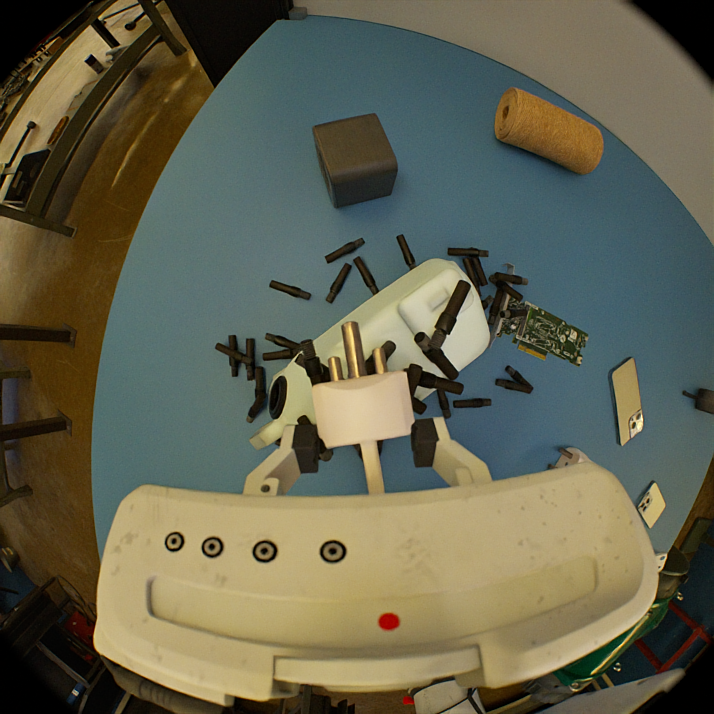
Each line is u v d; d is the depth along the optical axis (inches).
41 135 39.68
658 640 44.78
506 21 9.66
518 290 15.75
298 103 14.53
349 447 16.22
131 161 43.57
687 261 15.78
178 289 15.34
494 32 11.26
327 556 3.20
